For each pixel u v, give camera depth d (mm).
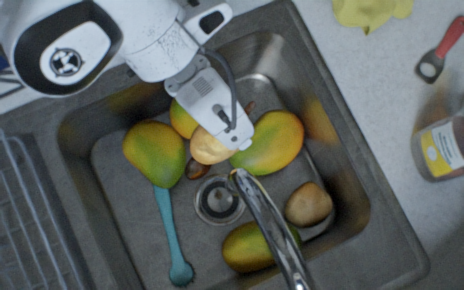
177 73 666
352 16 888
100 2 533
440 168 772
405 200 843
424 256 824
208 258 974
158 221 982
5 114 828
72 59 532
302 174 1014
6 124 827
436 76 883
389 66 885
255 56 973
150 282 960
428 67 889
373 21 866
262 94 1040
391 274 817
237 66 985
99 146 1002
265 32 887
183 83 651
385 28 898
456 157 721
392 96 875
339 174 919
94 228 817
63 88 547
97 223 849
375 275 816
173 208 988
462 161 712
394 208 836
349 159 852
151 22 567
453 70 890
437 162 773
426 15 907
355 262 818
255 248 883
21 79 540
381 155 855
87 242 800
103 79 849
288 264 459
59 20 516
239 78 1042
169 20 577
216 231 985
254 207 486
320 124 906
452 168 745
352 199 910
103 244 826
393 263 821
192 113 597
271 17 887
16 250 798
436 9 910
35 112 833
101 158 998
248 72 1037
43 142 825
